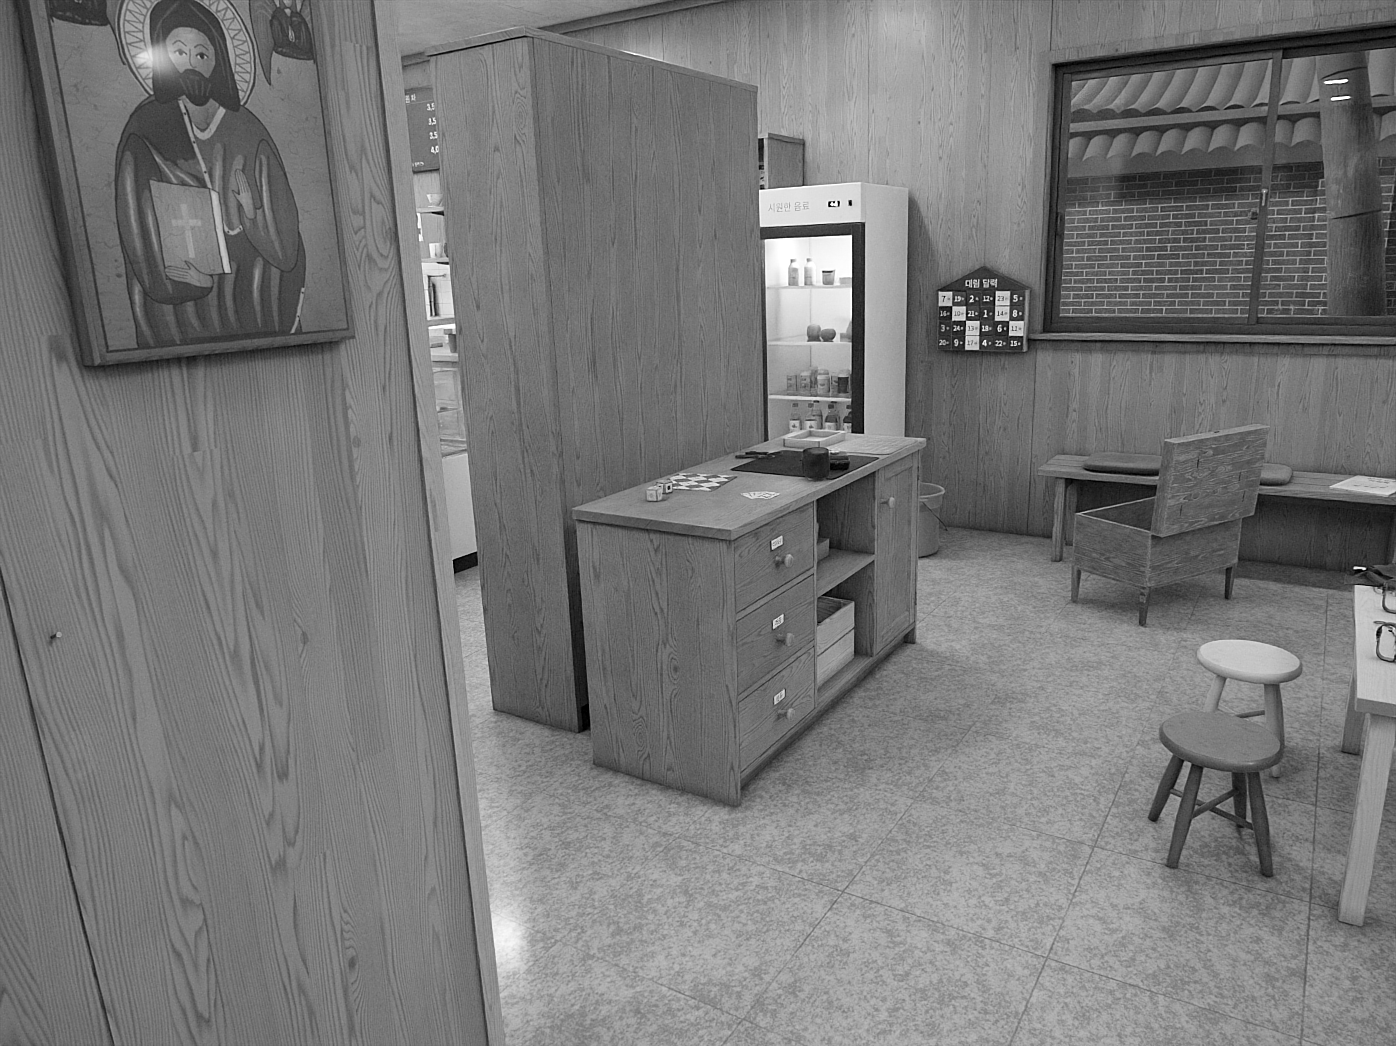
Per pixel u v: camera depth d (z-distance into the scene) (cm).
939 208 479.0
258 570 88.7
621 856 237.6
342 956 101.7
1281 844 232.0
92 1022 80.1
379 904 105.2
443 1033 115.8
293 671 93.0
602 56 275.7
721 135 331.4
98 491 76.1
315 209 87.0
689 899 220.6
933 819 248.5
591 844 243.0
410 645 105.0
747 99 342.7
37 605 73.3
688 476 294.1
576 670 296.8
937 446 508.5
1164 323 446.0
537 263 266.0
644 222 300.7
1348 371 405.1
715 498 266.7
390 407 99.3
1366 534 415.5
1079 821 245.0
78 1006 78.9
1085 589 412.9
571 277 275.1
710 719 254.8
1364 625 225.7
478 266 277.6
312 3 84.4
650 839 244.3
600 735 277.7
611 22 547.5
